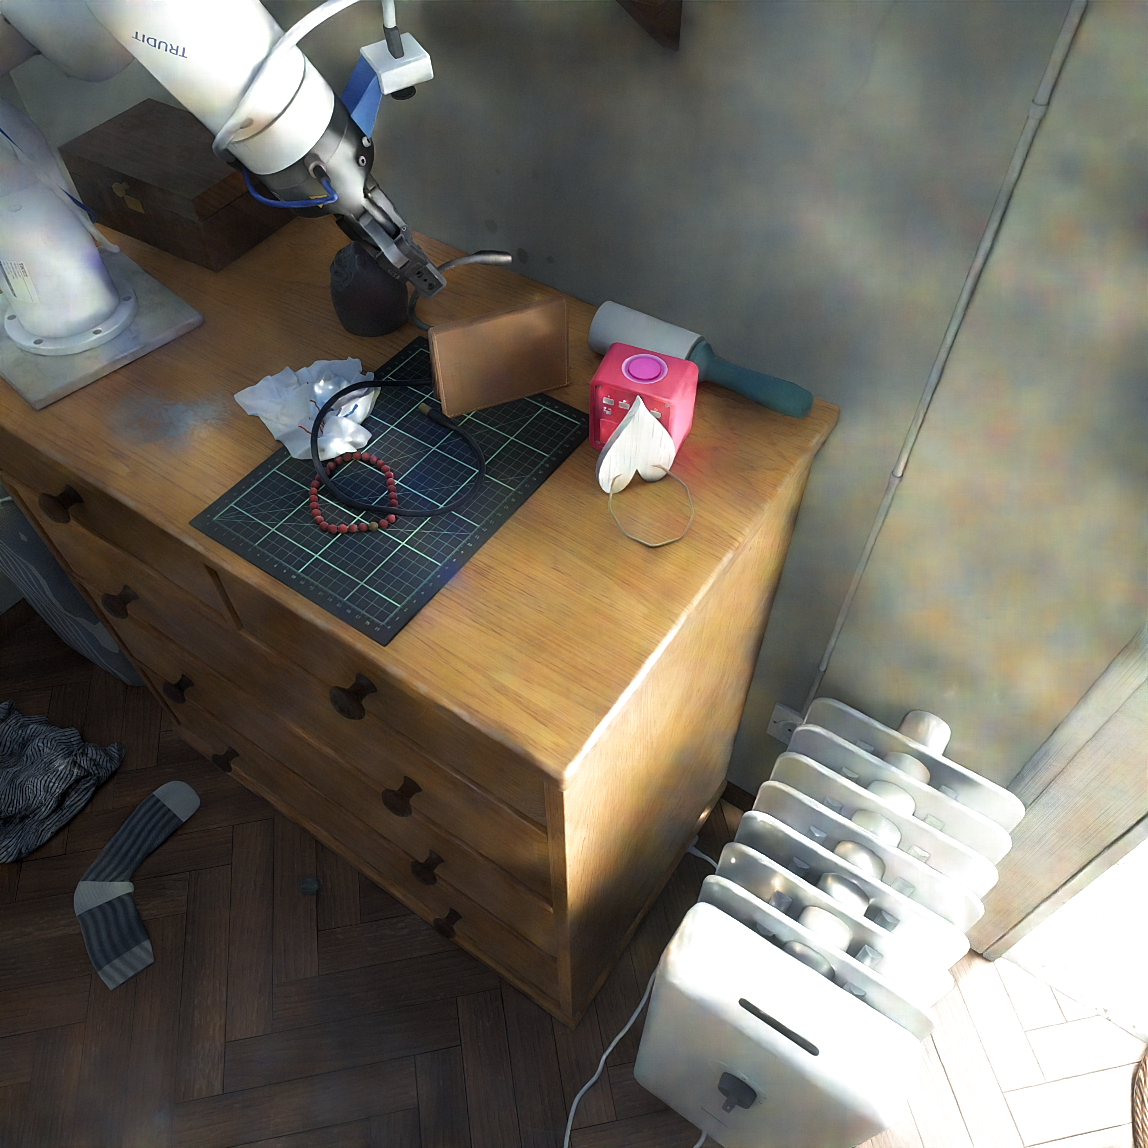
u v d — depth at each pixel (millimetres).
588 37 795
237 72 532
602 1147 1283
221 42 518
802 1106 858
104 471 826
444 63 902
